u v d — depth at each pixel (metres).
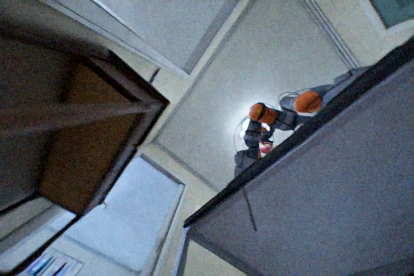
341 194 0.687
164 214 3.477
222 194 0.741
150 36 1.913
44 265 2.489
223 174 2.759
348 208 0.718
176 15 1.785
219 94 2.133
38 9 0.308
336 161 0.617
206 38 1.450
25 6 0.290
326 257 0.903
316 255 0.906
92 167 0.587
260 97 2.086
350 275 0.950
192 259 1.481
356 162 0.609
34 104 0.438
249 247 0.948
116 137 0.510
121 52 0.581
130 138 0.523
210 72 2.019
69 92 0.456
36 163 0.613
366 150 0.582
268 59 1.875
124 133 0.499
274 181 0.698
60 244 4.251
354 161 0.608
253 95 2.085
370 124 0.538
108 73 0.421
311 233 0.825
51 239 0.621
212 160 2.650
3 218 0.680
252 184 0.666
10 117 0.152
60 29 0.364
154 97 0.556
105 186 0.696
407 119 0.516
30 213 0.849
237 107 2.185
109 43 0.507
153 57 0.774
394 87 0.443
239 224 0.862
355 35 1.501
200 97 2.183
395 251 0.811
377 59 1.524
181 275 0.679
